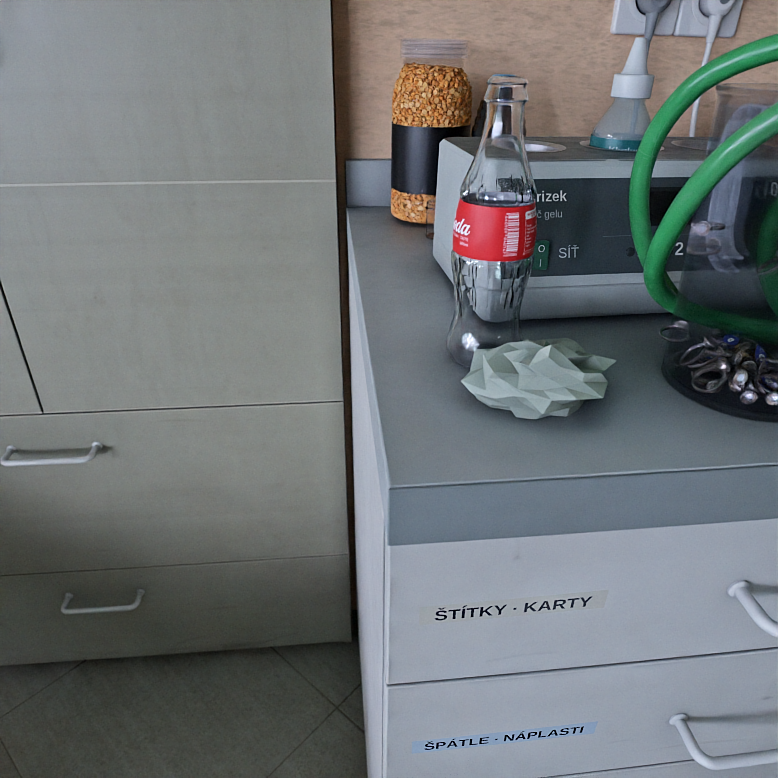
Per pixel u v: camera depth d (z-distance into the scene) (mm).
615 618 385
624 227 437
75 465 916
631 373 391
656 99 774
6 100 660
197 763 1013
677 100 325
